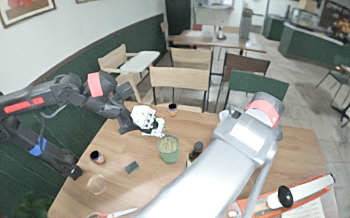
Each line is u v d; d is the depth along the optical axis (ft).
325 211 0.968
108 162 1.798
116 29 4.899
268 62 3.695
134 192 1.496
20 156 2.054
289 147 1.760
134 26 5.997
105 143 2.040
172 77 3.535
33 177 2.336
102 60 3.924
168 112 2.485
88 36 3.693
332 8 9.323
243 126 0.469
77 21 3.126
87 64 3.913
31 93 0.768
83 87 1.077
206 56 4.404
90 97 1.051
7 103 0.667
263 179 0.408
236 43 5.286
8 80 1.734
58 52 2.841
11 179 1.752
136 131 2.202
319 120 4.918
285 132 1.971
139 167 1.731
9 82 1.763
